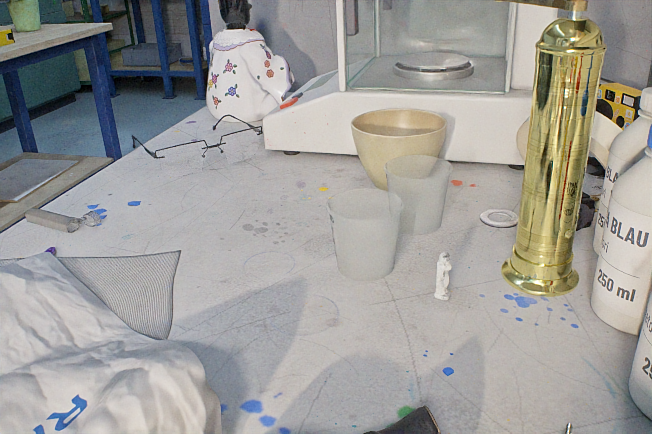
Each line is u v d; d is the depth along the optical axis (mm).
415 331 399
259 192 626
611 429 312
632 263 362
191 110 4274
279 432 323
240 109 845
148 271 485
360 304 431
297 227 548
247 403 344
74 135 3861
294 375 365
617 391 337
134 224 569
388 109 642
